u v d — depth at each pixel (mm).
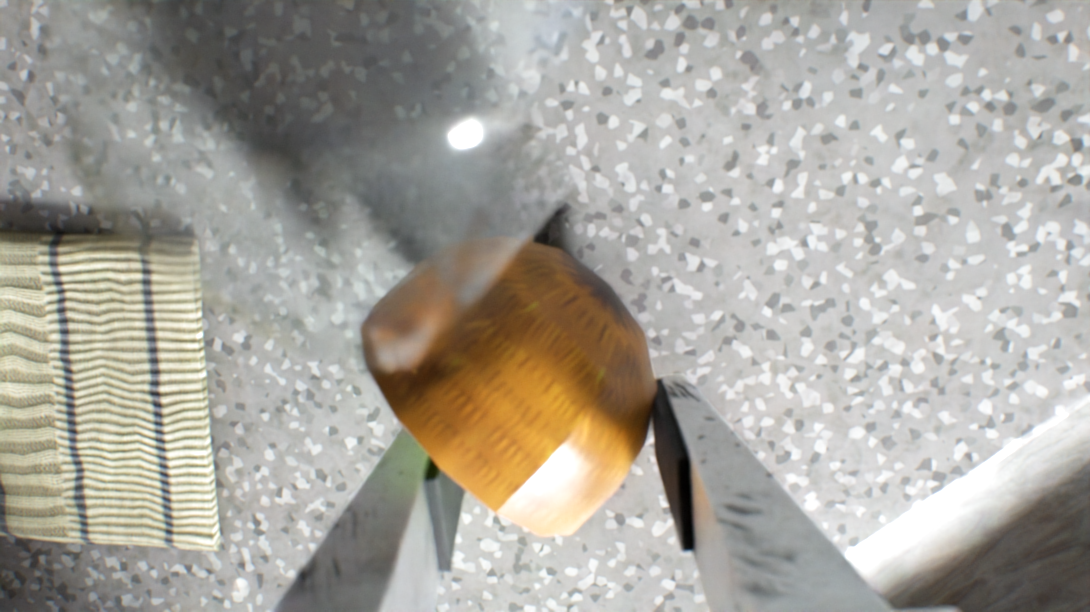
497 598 193
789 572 94
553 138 169
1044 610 1123
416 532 117
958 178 161
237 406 190
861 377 171
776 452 177
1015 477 1090
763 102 162
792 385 174
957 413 171
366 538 109
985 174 160
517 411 125
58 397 189
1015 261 163
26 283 184
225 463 194
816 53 159
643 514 184
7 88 181
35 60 179
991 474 1093
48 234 184
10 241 183
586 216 171
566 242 173
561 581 190
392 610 99
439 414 126
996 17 154
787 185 165
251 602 201
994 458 172
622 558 187
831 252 167
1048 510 1094
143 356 185
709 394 176
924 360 169
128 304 183
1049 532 1100
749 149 165
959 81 157
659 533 184
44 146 183
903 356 169
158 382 186
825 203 165
